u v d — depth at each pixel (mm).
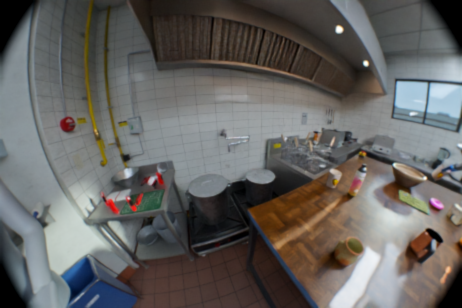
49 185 241
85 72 420
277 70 1093
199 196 820
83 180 488
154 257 749
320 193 559
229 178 1510
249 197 1168
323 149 1465
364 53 446
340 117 2091
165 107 964
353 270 178
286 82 1320
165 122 1011
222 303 562
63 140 343
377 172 633
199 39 694
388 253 157
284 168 1250
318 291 168
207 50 797
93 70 526
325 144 1581
